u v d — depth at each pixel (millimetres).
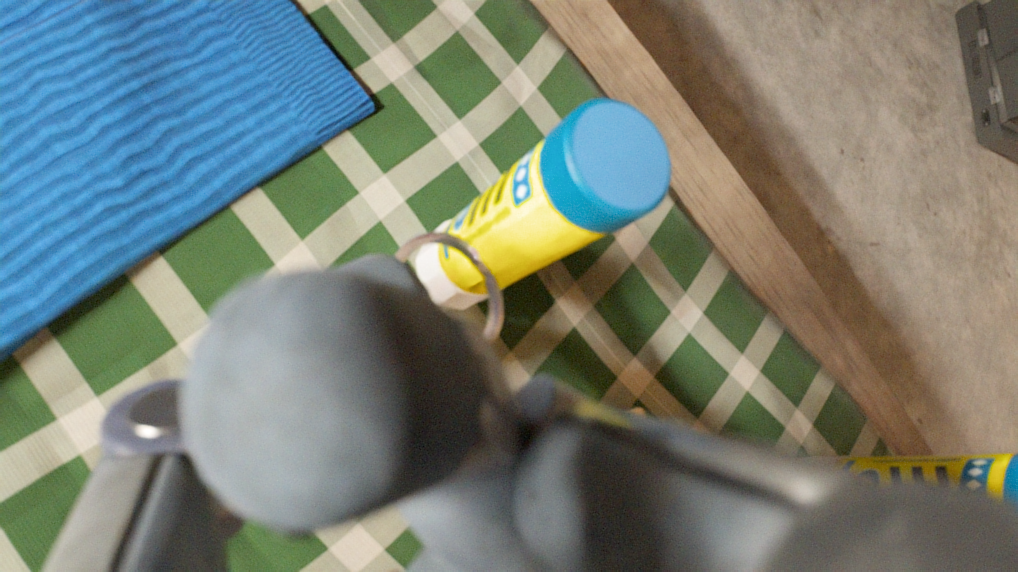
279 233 205
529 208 150
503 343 228
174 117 195
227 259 197
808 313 291
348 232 214
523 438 72
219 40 206
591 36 275
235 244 199
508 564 73
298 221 208
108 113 184
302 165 213
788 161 1419
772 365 274
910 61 1723
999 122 1718
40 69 179
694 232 272
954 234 1629
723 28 1430
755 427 263
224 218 199
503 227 163
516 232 159
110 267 178
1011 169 1834
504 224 162
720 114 1364
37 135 175
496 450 65
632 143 139
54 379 171
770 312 280
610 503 51
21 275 166
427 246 214
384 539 197
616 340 246
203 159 196
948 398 1479
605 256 252
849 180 1493
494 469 69
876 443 290
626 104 141
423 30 242
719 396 259
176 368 185
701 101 1350
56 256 171
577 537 54
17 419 165
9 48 176
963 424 1484
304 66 216
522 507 67
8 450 162
